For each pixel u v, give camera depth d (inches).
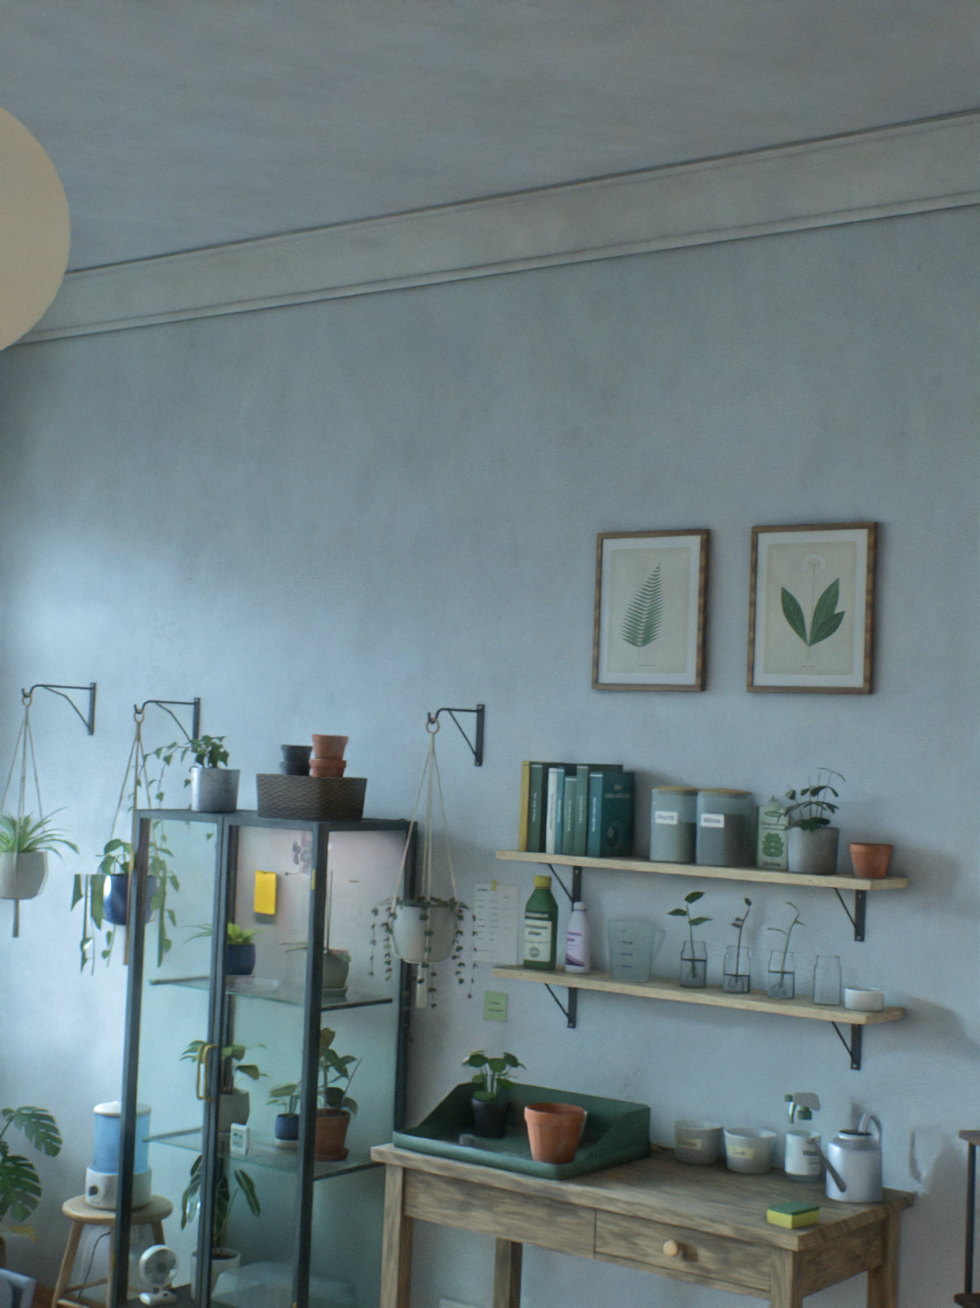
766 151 181.35
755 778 185.62
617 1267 191.46
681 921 189.59
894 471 178.86
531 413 204.85
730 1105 184.95
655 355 195.78
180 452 237.23
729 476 189.57
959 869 172.47
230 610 230.20
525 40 156.47
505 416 206.94
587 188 194.93
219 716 230.16
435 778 209.53
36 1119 226.96
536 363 204.88
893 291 180.12
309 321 225.42
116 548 243.18
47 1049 244.92
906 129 173.34
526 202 200.92
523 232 205.13
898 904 175.81
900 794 176.39
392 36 156.78
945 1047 172.18
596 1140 186.77
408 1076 209.11
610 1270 191.93
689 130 177.36
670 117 173.95
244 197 205.32
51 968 245.46
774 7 147.49
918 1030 173.84
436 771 199.55
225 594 230.89
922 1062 173.41
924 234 178.58
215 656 231.23
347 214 210.32
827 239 184.69
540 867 200.30
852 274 182.83
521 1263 195.92
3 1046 250.13
